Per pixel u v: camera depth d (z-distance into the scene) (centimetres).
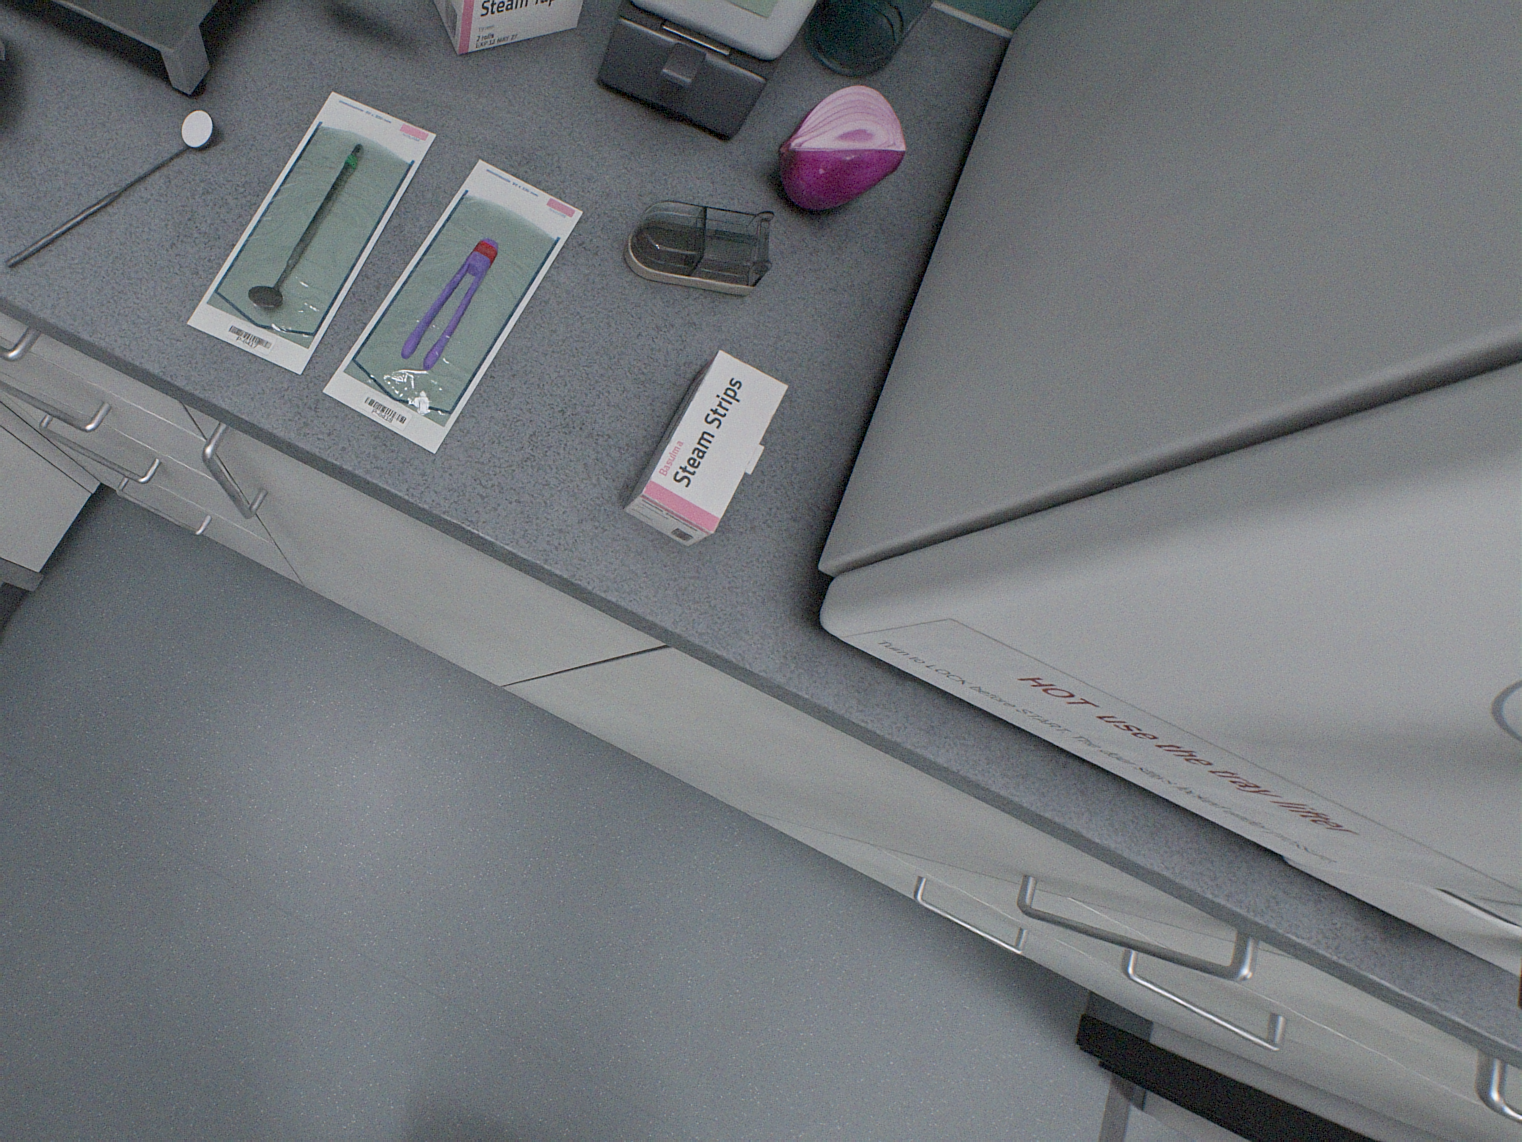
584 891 120.0
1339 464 15.9
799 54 47.7
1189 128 25.9
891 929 120.6
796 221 44.3
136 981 113.9
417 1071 112.5
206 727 124.1
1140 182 27.1
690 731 71.3
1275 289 19.5
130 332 40.5
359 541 63.7
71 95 44.4
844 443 40.7
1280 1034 60.2
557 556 38.3
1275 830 30.6
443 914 118.3
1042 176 34.3
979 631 27.2
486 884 119.7
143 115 44.3
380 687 127.1
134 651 126.8
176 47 39.4
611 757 125.7
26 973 113.6
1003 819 46.2
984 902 81.1
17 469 101.4
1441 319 15.3
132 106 44.4
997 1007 118.2
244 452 53.9
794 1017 116.6
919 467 32.2
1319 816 27.6
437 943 117.1
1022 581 23.5
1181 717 25.9
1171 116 27.2
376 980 115.4
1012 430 27.2
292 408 39.8
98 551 131.1
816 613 38.1
